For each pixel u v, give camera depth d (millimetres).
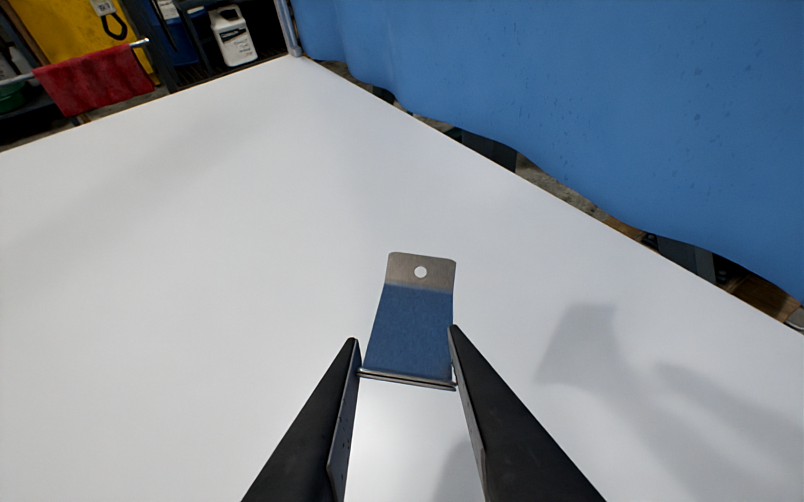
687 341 334
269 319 402
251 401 343
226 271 457
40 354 405
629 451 283
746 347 325
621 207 431
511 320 368
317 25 837
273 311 408
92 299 451
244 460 309
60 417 353
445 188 516
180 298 436
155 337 403
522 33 460
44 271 495
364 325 383
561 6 399
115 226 543
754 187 339
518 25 459
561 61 425
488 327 366
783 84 290
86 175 650
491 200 489
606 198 444
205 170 617
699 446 280
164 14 2969
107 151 701
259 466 305
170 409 346
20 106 2810
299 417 132
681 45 317
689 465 273
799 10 263
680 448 280
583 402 310
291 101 756
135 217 552
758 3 273
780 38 277
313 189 549
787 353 318
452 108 605
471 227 460
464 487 279
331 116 694
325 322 391
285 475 108
